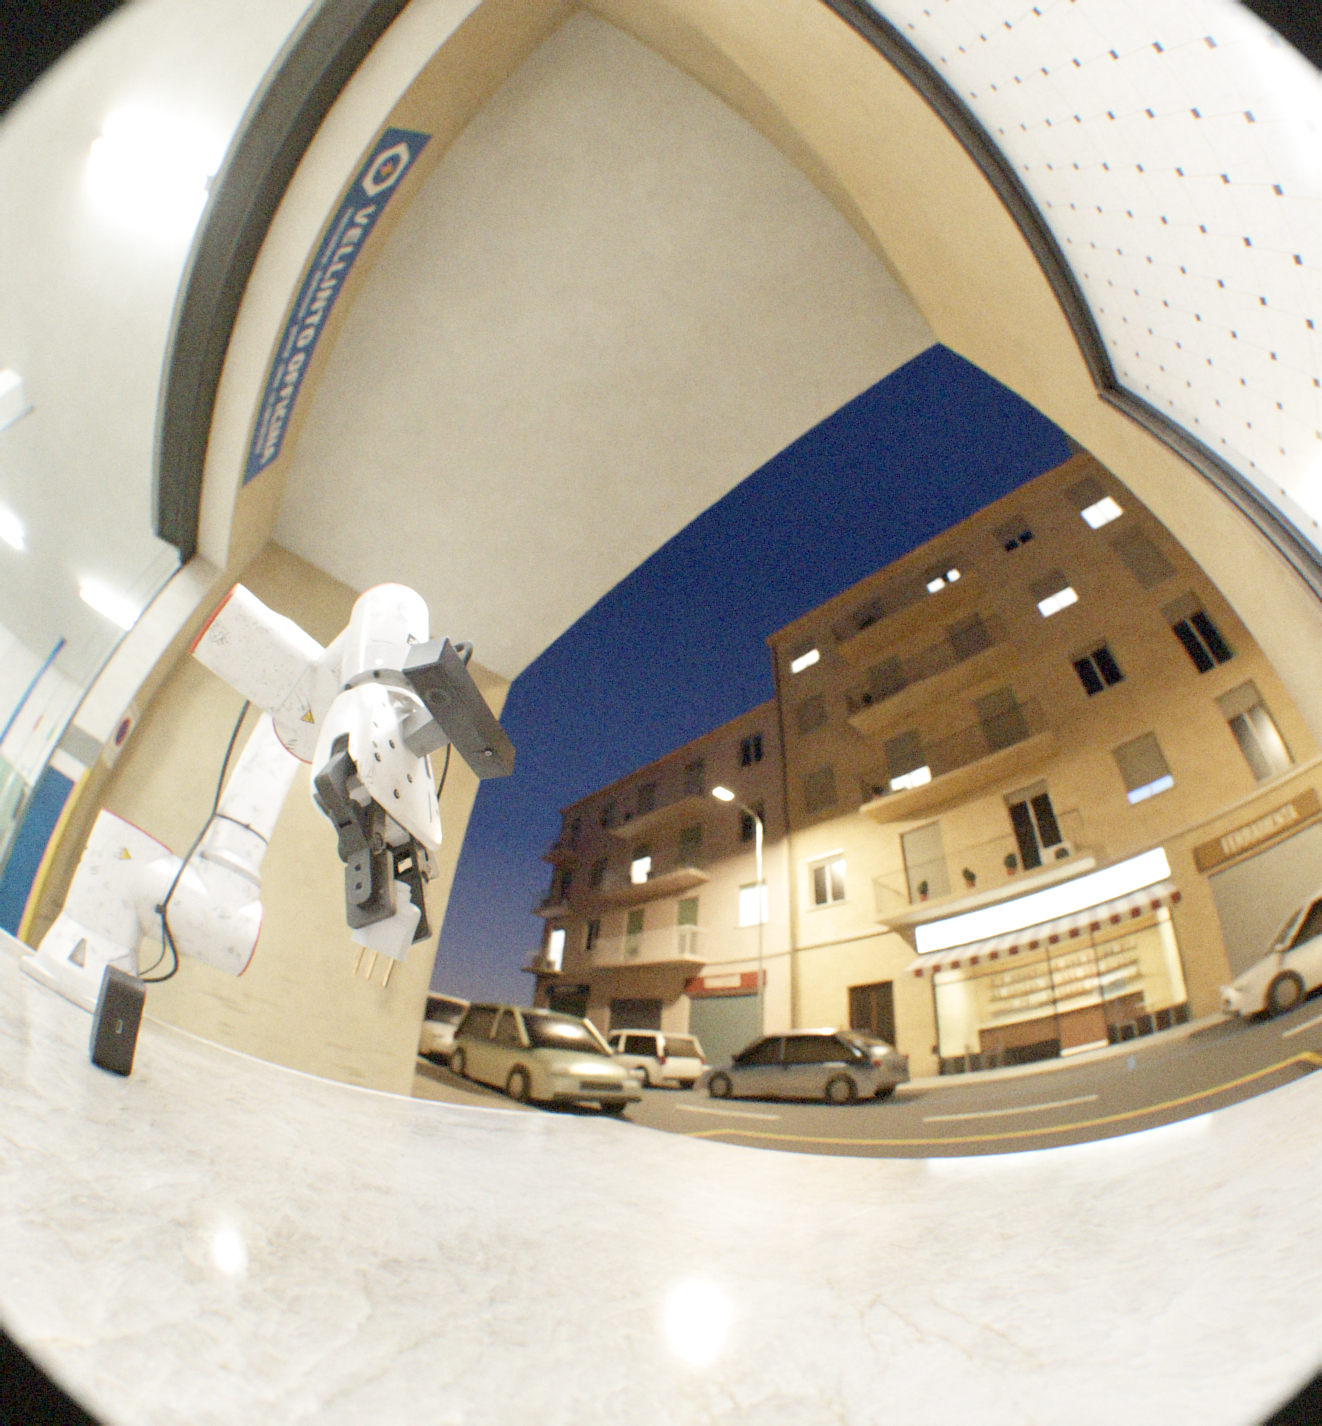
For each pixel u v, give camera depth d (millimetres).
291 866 2772
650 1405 62
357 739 271
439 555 3648
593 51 930
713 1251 208
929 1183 304
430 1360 65
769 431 2792
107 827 328
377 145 924
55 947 223
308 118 630
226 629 315
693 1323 121
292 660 370
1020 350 1194
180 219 1044
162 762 2273
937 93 260
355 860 241
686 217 1764
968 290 1195
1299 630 472
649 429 2831
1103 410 916
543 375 2533
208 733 2604
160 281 1343
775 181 1558
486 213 1682
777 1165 442
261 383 1721
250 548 3022
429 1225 184
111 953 283
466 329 2252
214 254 1043
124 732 2020
